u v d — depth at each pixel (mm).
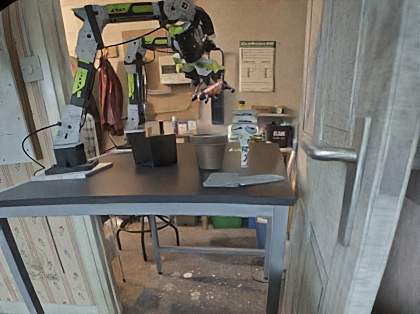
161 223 2961
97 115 2514
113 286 1580
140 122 1263
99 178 799
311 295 637
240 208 624
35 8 831
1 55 880
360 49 317
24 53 926
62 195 653
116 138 2712
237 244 2503
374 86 264
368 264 327
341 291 386
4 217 694
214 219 2763
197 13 719
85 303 1613
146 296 1857
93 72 758
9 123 1022
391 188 275
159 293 1884
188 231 2763
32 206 669
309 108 769
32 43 895
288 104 2427
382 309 660
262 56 2217
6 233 733
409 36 201
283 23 2058
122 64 2321
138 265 2207
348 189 340
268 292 739
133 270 2143
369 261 325
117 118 2441
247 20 2068
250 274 2077
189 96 2440
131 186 693
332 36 458
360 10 299
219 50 2179
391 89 226
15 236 1397
